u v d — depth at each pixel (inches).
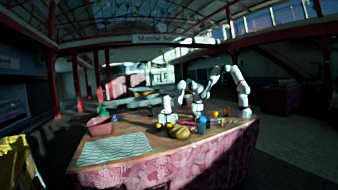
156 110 88.97
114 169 32.85
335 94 72.24
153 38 320.28
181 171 41.07
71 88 674.96
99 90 324.09
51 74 214.36
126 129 58.45
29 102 167.16
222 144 46.44
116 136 51.05
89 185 30.39
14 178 15.33
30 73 174.12
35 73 192.98
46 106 236.81
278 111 135.90
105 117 63.65
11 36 105.46
